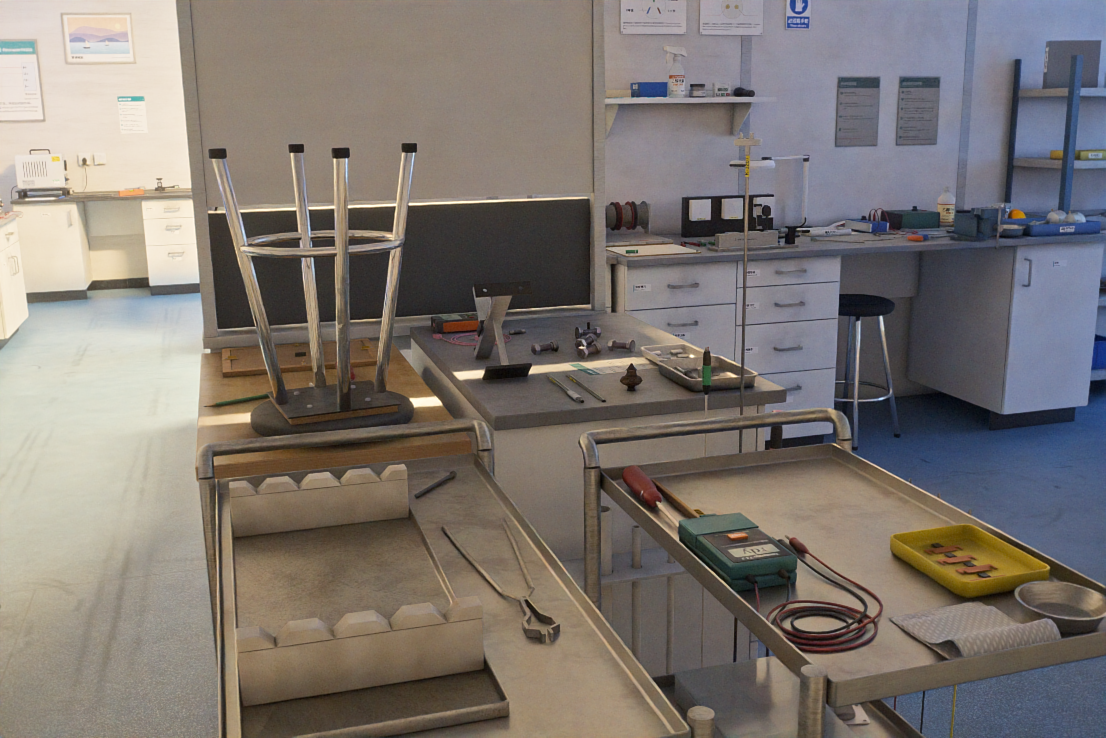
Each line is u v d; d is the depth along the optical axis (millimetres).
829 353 4363
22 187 8433
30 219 8317
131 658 2862
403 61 2538
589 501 1576
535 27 2609
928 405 5192
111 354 6587
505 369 2068
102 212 8926
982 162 5208
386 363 1910
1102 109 5341
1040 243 4501
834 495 1530
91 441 4807
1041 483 4092
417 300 2698
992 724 2495
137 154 8954
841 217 5052
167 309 8115
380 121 2553
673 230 4825
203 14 2392
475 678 1082
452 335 2524
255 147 2486
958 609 1166
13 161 8697
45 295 8531
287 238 1922
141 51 8792
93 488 4192
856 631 1130
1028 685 2661
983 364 4780
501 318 2140
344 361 1774
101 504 4016
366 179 2573
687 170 4782
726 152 4816
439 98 2581
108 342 6944
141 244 9117
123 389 5727
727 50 4713
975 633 1068
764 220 4752
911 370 5297
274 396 1848
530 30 2607
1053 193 5365
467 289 2729
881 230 4780
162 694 2681
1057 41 4958
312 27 2464
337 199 1671
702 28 4653
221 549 1420
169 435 4882
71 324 7579
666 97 4482
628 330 2552
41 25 8542
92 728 2532
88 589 3288
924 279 5138
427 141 2595
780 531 1403
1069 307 4659
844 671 1050
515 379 2098
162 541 3657
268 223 2555
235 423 1935
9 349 6777
